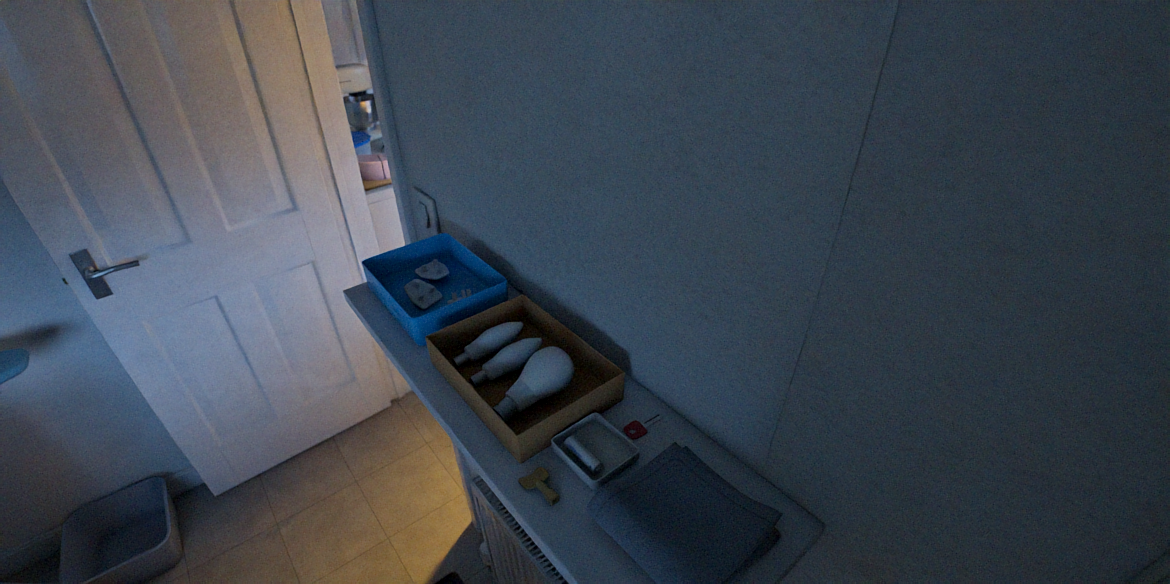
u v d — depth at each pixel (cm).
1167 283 23.5
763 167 39.6
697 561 42.1
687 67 41.3
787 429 48.2
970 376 33.1
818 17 32.0
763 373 47.8
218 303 157.7
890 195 33.0
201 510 179.0
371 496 187.6
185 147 133.3
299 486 189.7
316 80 151.5
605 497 46.9
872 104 31.6
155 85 122.8
